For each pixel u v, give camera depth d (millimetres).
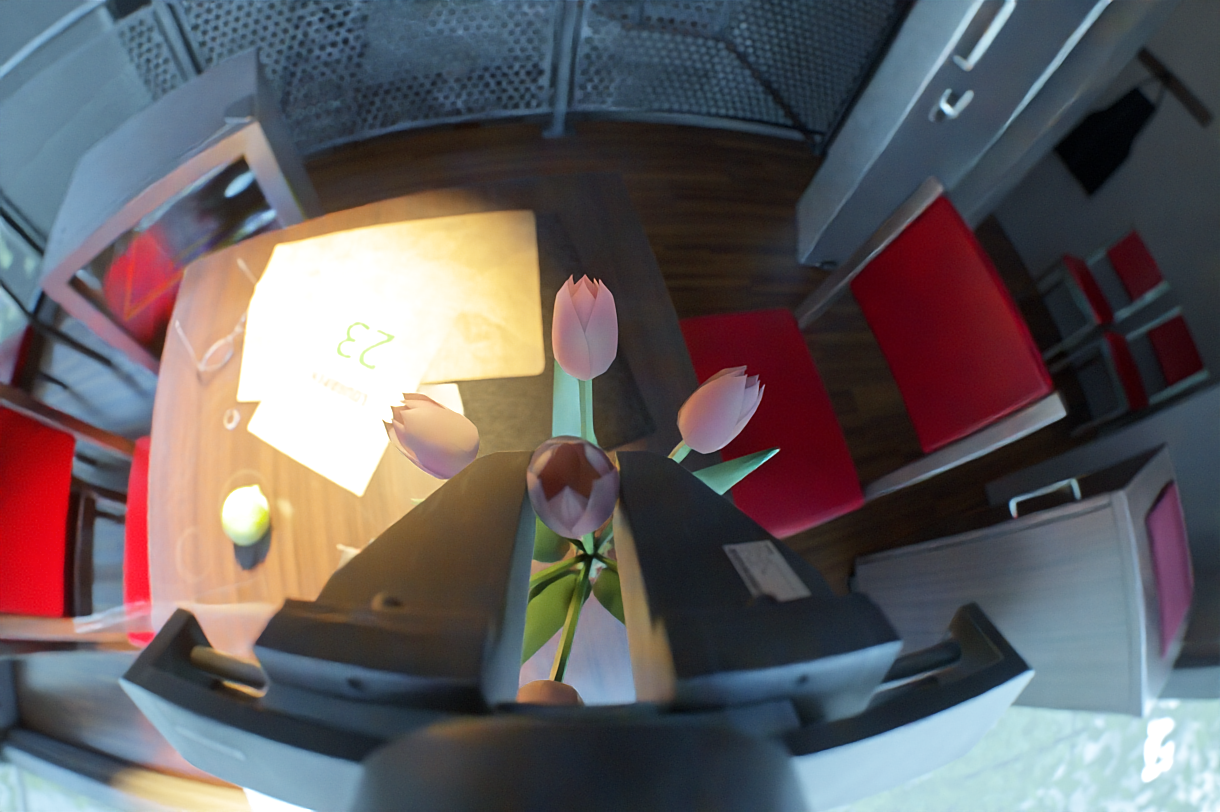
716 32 1243
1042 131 746
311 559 386
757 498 731
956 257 508
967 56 605
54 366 1053
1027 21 435
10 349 599
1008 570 608
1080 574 439
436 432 153
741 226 1581
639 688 76
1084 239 1463
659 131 1738
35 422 368
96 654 781
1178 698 290
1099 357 1498
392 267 496
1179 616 301
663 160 1663
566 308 148
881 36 1159
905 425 1391
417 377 455
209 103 457
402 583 74
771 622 58
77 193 376
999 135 922
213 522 379
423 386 457
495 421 450
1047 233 1729
